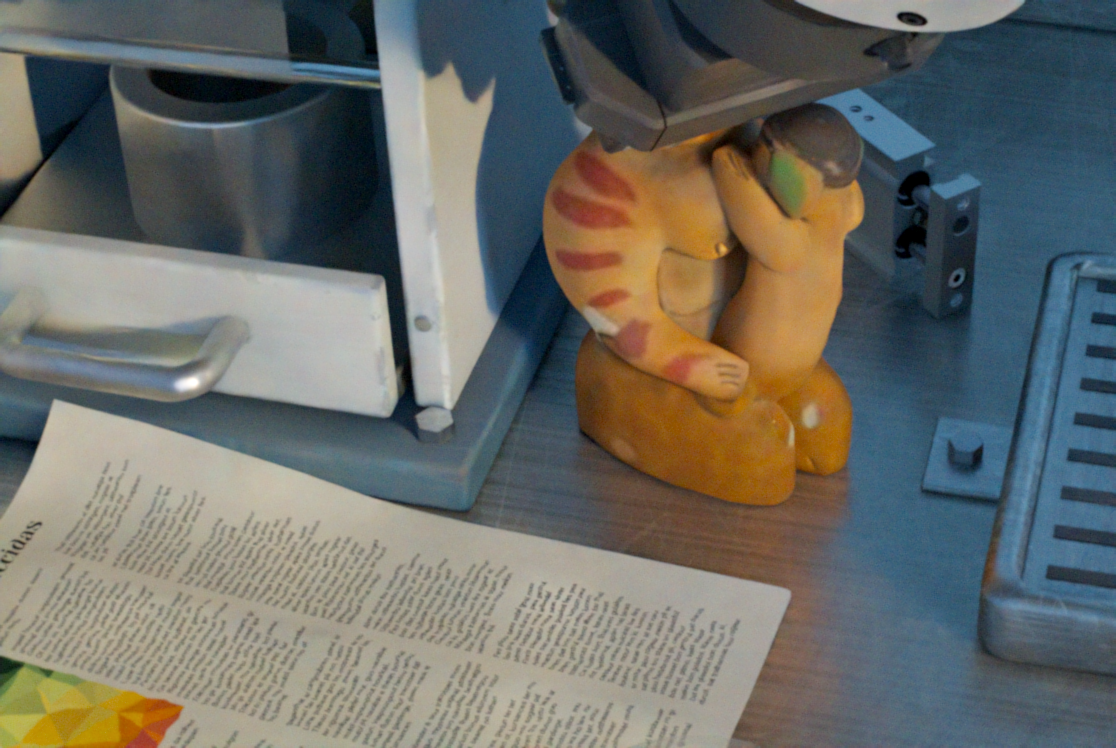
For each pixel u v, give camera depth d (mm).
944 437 827
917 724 723
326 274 790
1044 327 831
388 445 811
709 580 779
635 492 816
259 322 804
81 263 811
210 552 800
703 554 790
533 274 887
